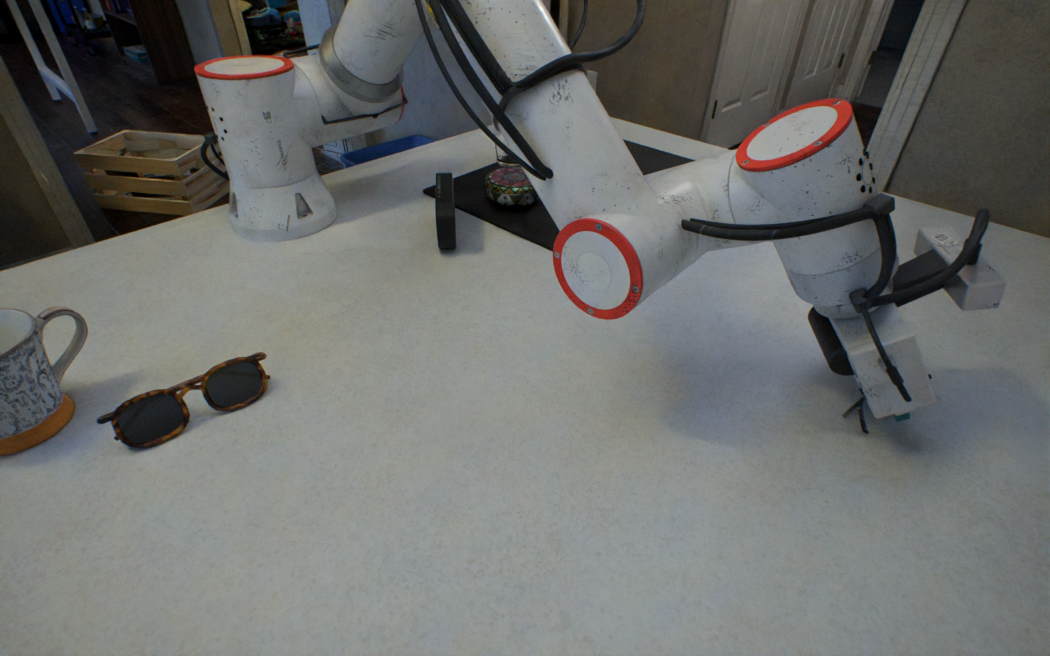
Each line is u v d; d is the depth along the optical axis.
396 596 0.390
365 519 0.438
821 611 0.388
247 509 0.443
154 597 0.386
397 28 0.666
